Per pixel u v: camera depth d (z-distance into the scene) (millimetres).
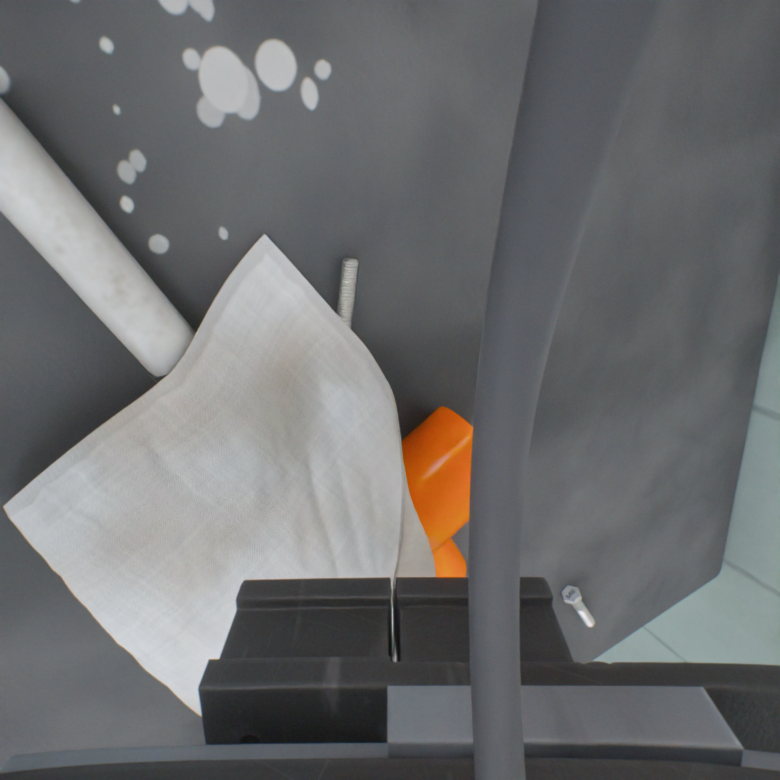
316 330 203
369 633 91
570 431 298
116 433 168
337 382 207
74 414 178
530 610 95
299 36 170
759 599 436
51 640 202
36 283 161
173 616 198
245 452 186
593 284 266
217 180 173
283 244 189
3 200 139
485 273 234
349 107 184
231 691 77
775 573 416
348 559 206
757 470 399
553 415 287
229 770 67
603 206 251
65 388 174
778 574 414
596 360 287
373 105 187
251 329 187
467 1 190
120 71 153
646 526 369
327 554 206
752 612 446
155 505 183
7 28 141
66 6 144
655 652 562
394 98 190
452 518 217
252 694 78
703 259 297
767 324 348
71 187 147
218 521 193
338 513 210
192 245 176
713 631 487
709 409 353
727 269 310
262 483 196
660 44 233
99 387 179
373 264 208
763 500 403
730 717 78
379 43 181
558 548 332
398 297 218
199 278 181
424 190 207
